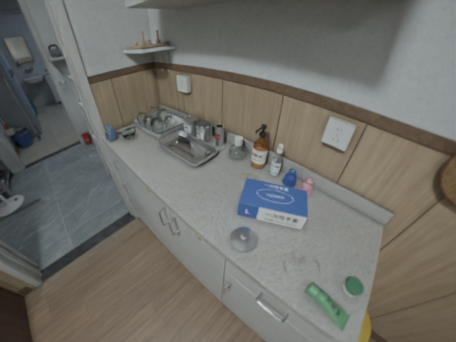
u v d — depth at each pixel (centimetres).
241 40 62.5
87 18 69.4
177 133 98.4
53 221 149.6
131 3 56.0
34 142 267.5
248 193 59.7
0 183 157.0
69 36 67.4
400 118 41.1
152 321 97.9
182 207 63.3
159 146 92.3
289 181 69.8
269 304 51.9
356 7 36.0
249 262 48.6
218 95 84.8
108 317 97.1
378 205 55.3
